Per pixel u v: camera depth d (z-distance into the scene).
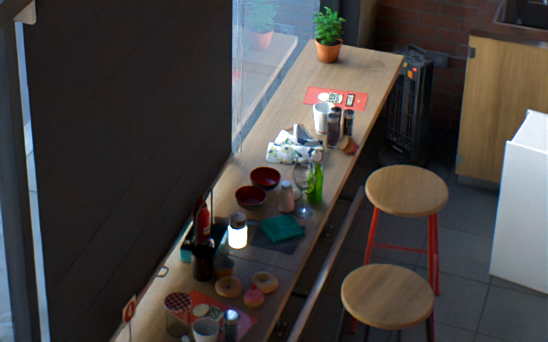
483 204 5.917
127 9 3.410
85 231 3.389
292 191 4.322
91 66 3.245
